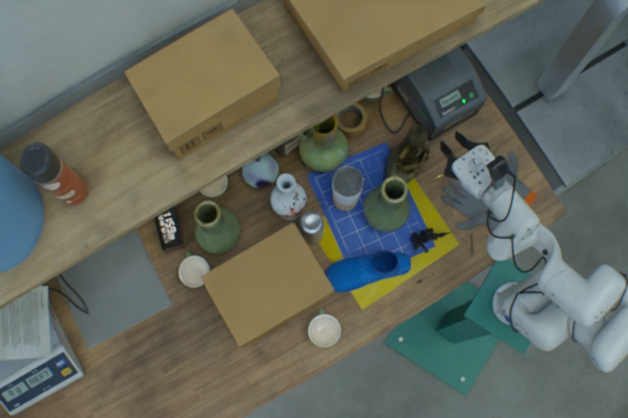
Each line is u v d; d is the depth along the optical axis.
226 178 1.971
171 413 1.855
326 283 1.794
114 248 1.981
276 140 1.332
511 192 1.476
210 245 1.882
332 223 1.997
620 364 2.731
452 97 1.935
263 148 1.328
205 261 1.907
